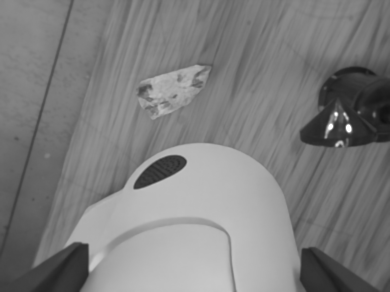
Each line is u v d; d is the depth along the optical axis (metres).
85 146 0.451
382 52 0.440
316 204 0.485
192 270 0.090
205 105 0.446
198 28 0.423
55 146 1.312
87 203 0.470
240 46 0.430
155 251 0.097
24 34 1.214
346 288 0.081
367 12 0.427
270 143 0.461
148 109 0.429
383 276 0.517
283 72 0.440
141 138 0.452
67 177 0.460
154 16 0.418
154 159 0.157
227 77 0.438
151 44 0.425
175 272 0.090
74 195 0.466
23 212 1.368
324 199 0.484
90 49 1.235
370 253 0.507
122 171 0.461
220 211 0.113
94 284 0.098
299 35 0.430
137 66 0.430
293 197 0.481
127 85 0.435
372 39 0.435
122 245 0.108
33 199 1.357
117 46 0.424
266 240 0.110
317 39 0.432
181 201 0.117
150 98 0.422
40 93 1.264
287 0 0.420
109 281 0.094
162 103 0.428
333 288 0.085
